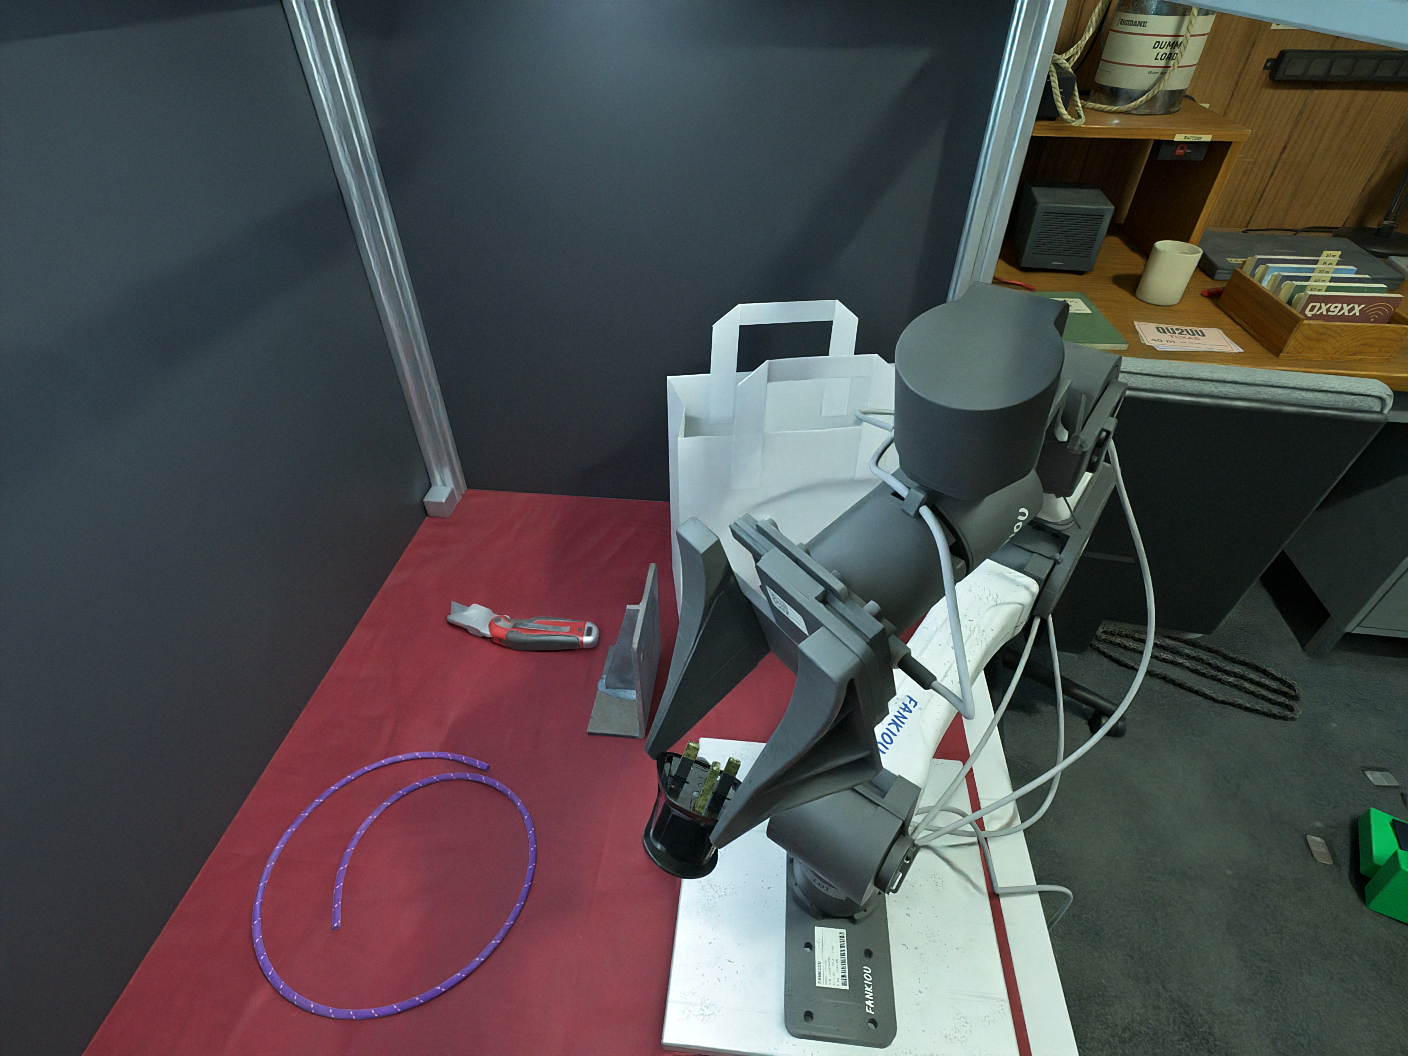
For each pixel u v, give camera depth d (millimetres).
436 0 580
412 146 653
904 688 470
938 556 296
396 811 580
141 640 477
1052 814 1352
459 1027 467
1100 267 1489
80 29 410
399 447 792
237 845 558
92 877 454
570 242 695
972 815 447
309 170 613
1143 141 1612
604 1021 470
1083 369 321
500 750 623
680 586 670
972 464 265
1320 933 1197
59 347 409
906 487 302
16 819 404
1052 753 1451
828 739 304
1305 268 1228
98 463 438
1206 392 823
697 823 308
